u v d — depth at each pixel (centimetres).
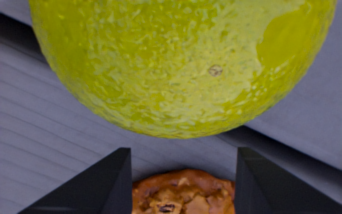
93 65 15.7
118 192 9.5
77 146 25.3
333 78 26.5
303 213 8.2
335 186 31.1
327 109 27.5
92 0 15.0
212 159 27.6
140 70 15.3
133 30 14.8
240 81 15.6
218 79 15.5
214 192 27.3
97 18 15.1
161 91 15.6
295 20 15.4
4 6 21.1
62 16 15.6
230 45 15.0
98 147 25.6
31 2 16.8
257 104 16.6
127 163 10.1
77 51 15.8
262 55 15.4
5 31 22.5
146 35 14.8
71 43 15.8
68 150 25.3
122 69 15.4
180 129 16.9
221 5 14.5
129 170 10.3
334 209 8.3
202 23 14.6
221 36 14.8
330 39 25.2
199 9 14.5
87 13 15.1
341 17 24.7
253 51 15.2
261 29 15.0
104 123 25.0
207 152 27.2
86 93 16.7
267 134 27.7
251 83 15.8
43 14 16.2
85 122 24.7
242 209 10.1
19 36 22.9
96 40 15.3
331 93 27.0
